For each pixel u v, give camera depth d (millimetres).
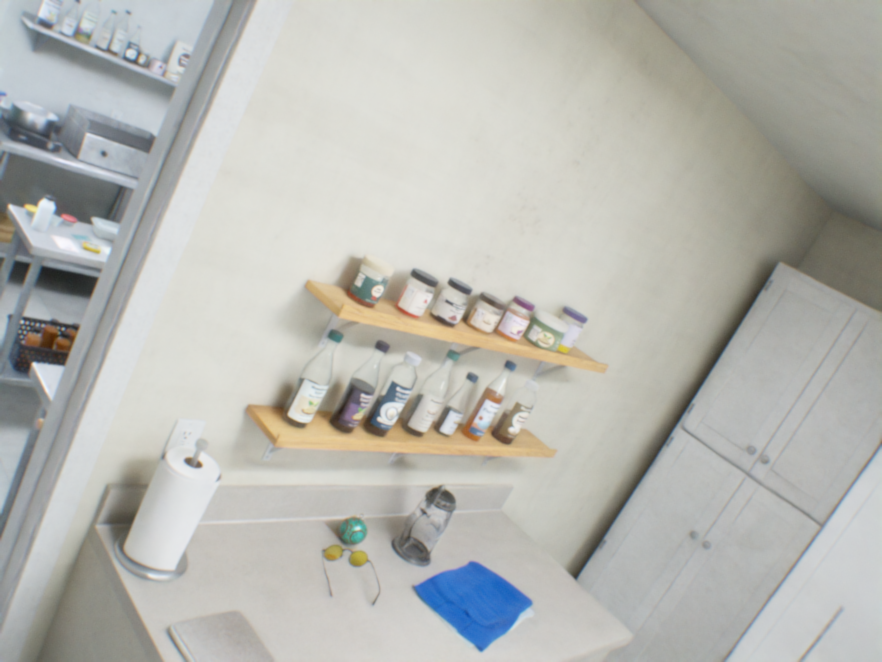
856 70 1456
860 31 1264
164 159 1340
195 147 1297
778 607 2572
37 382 2071
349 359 1825
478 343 1871
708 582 2908
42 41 4216
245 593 1613
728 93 2207
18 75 4337
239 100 1304
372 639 1676
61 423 1471
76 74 4540
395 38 1453
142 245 1352
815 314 2800
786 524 2755
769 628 2580
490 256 1956
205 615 1492
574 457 2846
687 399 3247
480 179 1792
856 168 2249
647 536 3101
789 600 2553
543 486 2809
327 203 1553
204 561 1643
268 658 1439
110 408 1454
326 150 1486
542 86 1763
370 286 1618
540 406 2497
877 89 1493
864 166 2170
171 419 1582
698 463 3009
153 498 1484
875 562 2405
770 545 2780
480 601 2008
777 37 1520
